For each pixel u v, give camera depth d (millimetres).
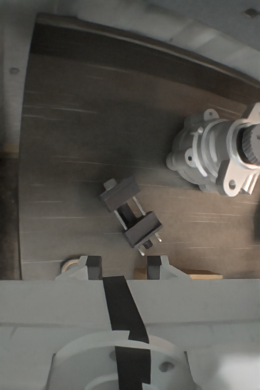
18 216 254
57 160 262
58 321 122
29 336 115
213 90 325
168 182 334
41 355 103
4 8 191
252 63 335
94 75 257
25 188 251
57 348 111
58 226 278
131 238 301
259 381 106
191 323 131
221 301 145
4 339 111
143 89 289
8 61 305
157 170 323
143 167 313
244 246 423
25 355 102
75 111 258
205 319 132
